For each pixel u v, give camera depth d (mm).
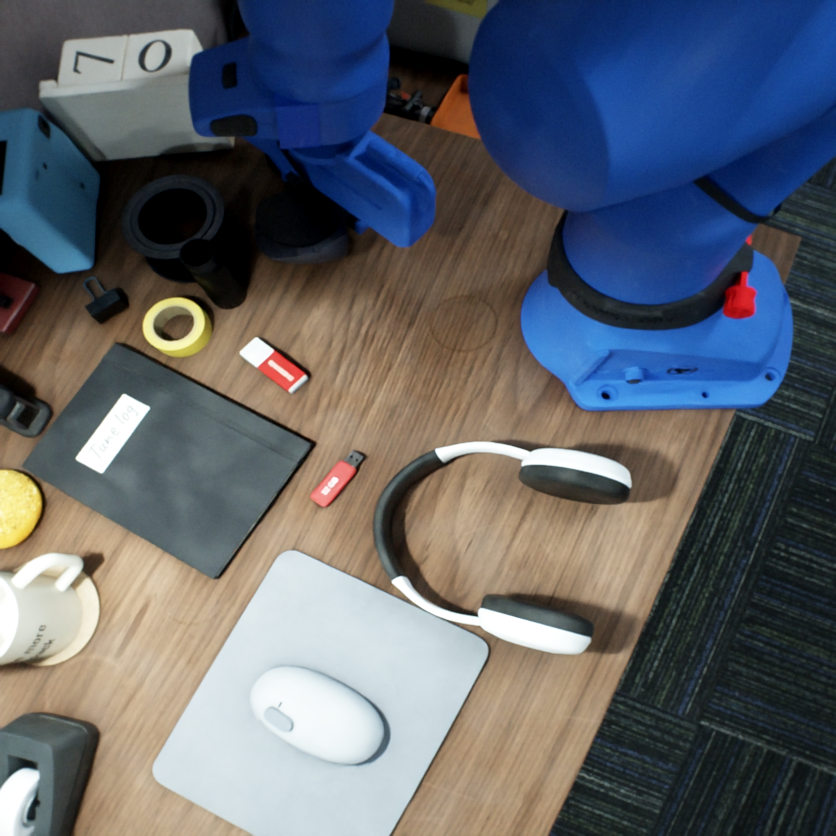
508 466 580
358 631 556
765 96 240
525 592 555
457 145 655
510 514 571
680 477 565
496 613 496
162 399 610
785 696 1188
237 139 680
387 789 527
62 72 601
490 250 627
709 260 398
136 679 568
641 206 375
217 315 637
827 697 1180
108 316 642
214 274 576
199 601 578
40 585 538
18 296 646
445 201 643
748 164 345
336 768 534
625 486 510
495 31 247
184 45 595
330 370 615
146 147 670
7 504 578
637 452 573
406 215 511
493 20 249
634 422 579
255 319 633
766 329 514
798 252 1374
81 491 597
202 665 565
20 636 493
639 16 215
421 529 575
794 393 1309
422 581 565
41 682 574
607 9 218
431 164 653
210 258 560
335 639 557
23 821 505
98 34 684
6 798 495
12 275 668
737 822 1148
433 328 615
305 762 537
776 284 524
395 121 668
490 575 561
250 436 594
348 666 551
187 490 588
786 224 1390
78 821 545
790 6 209
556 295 518
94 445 605
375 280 631
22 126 555
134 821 541
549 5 228
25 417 621
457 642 547
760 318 509
